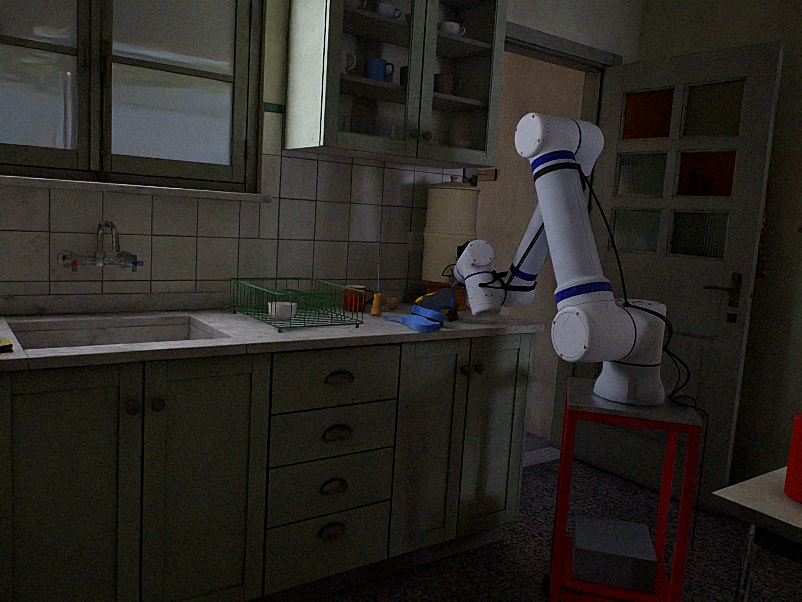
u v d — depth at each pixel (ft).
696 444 5.862
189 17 7.354
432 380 7.405
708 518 9.712
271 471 6.364
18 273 6.591
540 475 10.964
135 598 5.765
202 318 7.056
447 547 8.130
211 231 7.650
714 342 9.721
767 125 9.052
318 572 6.838
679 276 10.116
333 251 8.609
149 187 7.083
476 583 7.593
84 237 6.892
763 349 9.939
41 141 6.697
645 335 6.130
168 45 7.268
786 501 4.135
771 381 9.854
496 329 7.694
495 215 13.838
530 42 10.003
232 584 6.317
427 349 7.270
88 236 6.913
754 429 10.072
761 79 9.099
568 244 6.161
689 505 5.930
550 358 12.696
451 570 7.839
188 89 7.452
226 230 7.751
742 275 9.368
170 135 7.408
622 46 11.335
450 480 7.735
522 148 6.576
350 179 8.609
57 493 5.308
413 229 9.297
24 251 6.595
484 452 8.033
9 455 5.050
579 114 12.018
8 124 6.516
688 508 5.935
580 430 11.649
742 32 10.097
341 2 7.123
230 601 6.301
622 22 11.253
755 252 9.267
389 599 7.172
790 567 8.417
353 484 6.942
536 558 8.244
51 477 5.267
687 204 9.986
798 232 9.508
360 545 7.104
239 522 6.271
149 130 7.274
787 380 9.671
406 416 7.227
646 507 9.962
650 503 10.116
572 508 9.764
